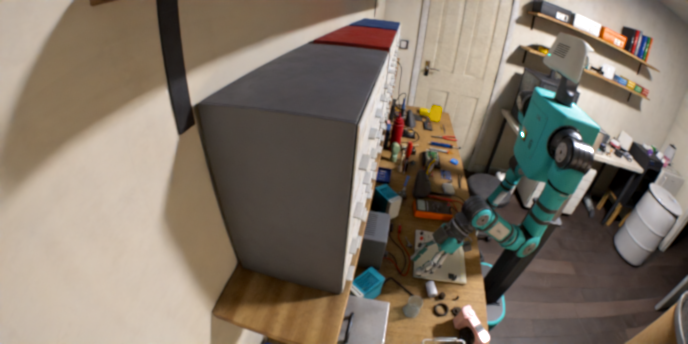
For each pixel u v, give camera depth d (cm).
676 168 167.7
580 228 212.1
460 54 221.0
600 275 163.7
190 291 29.3
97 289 15.3
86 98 13.4
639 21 142.2
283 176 28.0
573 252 187.7
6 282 7.0
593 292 151.2
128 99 17.5
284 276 39.7
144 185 20.9
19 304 7.7
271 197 30.2
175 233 26.1
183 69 22.8
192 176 28.2
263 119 24.6
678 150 165.6
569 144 59.9
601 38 155.2
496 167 273.9
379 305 58.0
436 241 68.1
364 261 79.7
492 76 224.0
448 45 219.6
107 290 16.4
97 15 12.2
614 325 122.7
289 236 33.5
